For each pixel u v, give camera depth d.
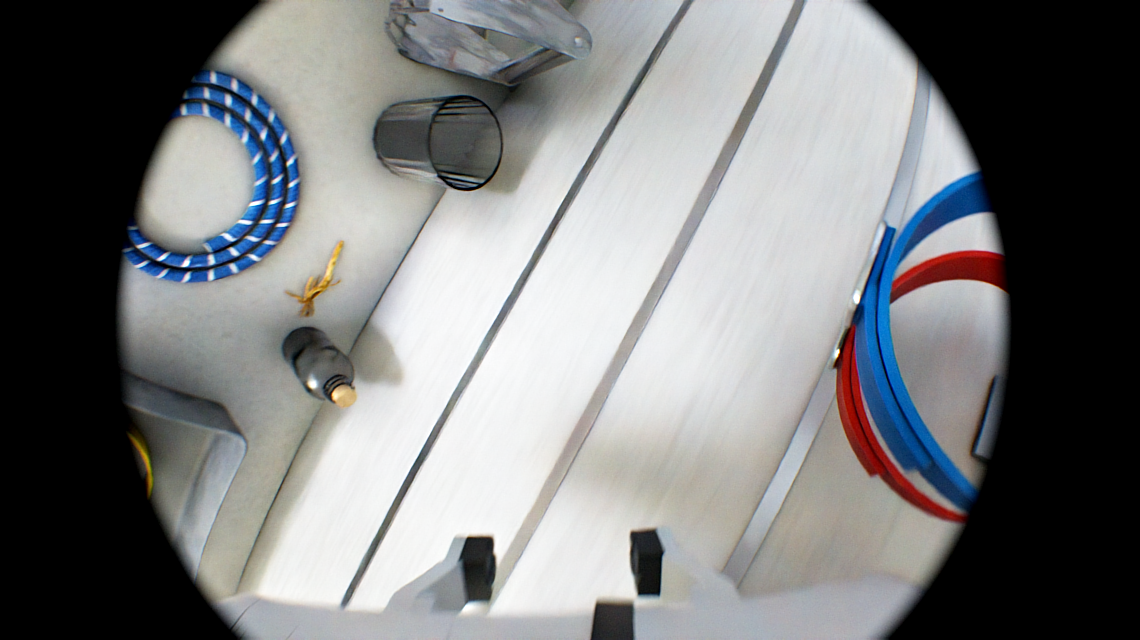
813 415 0.167
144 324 0.229
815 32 0.236
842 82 0.215
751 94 0.243
